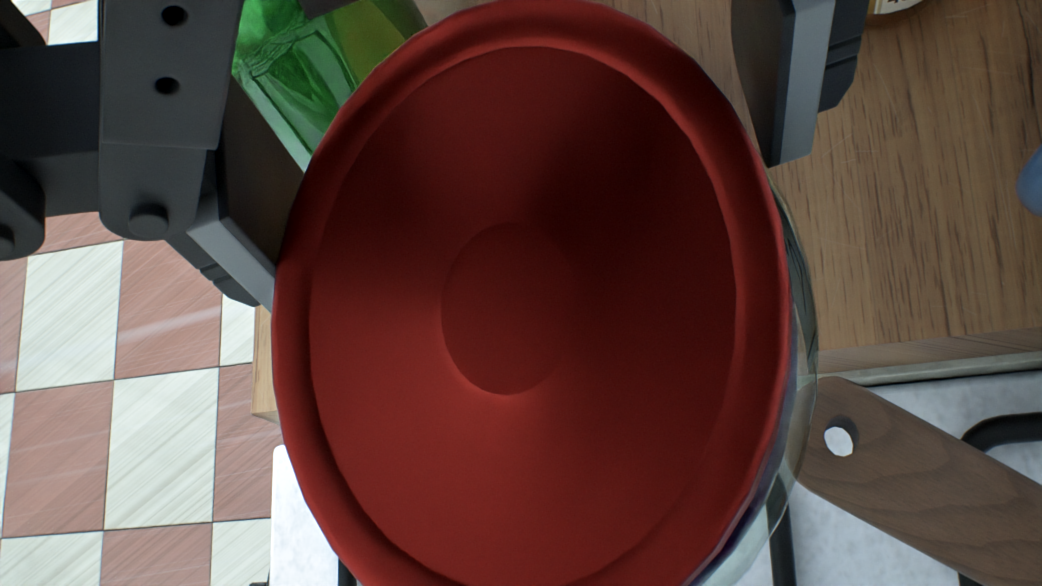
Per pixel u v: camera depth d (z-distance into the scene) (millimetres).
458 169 133
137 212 117
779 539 394
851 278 377
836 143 390
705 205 122
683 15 422
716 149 122
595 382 123
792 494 412
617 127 127
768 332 117
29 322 1617
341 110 139
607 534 120
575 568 120
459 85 135
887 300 371
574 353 124
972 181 372
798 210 389
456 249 131
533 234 128
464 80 135
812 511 409
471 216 131
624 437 121
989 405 398
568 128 129
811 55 124
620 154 126
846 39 130
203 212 127
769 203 119
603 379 123
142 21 86
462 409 128
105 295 1585
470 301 129
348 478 131
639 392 121
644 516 119
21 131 116
